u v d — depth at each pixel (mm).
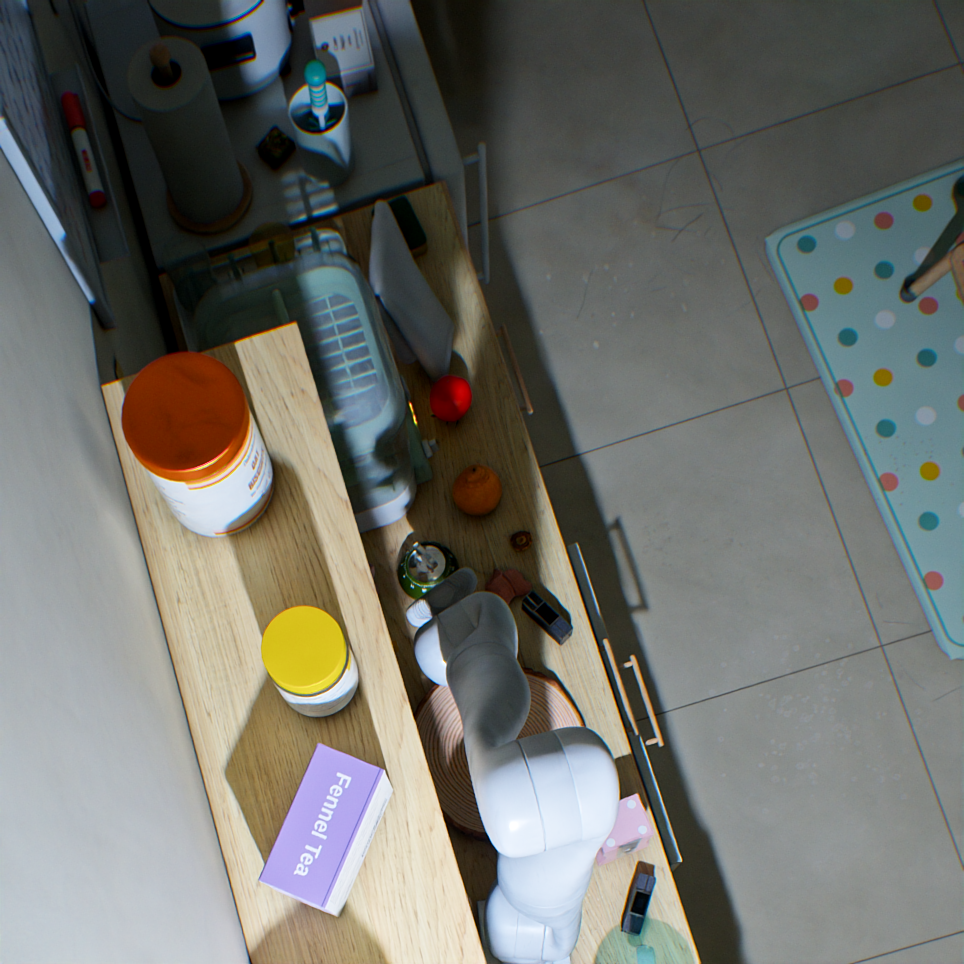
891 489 2580
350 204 1873
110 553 1002
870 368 2623
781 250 2683
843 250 2669
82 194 1335
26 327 940
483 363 1805
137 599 1057
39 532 801
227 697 1117
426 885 1073
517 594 1734
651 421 2658
